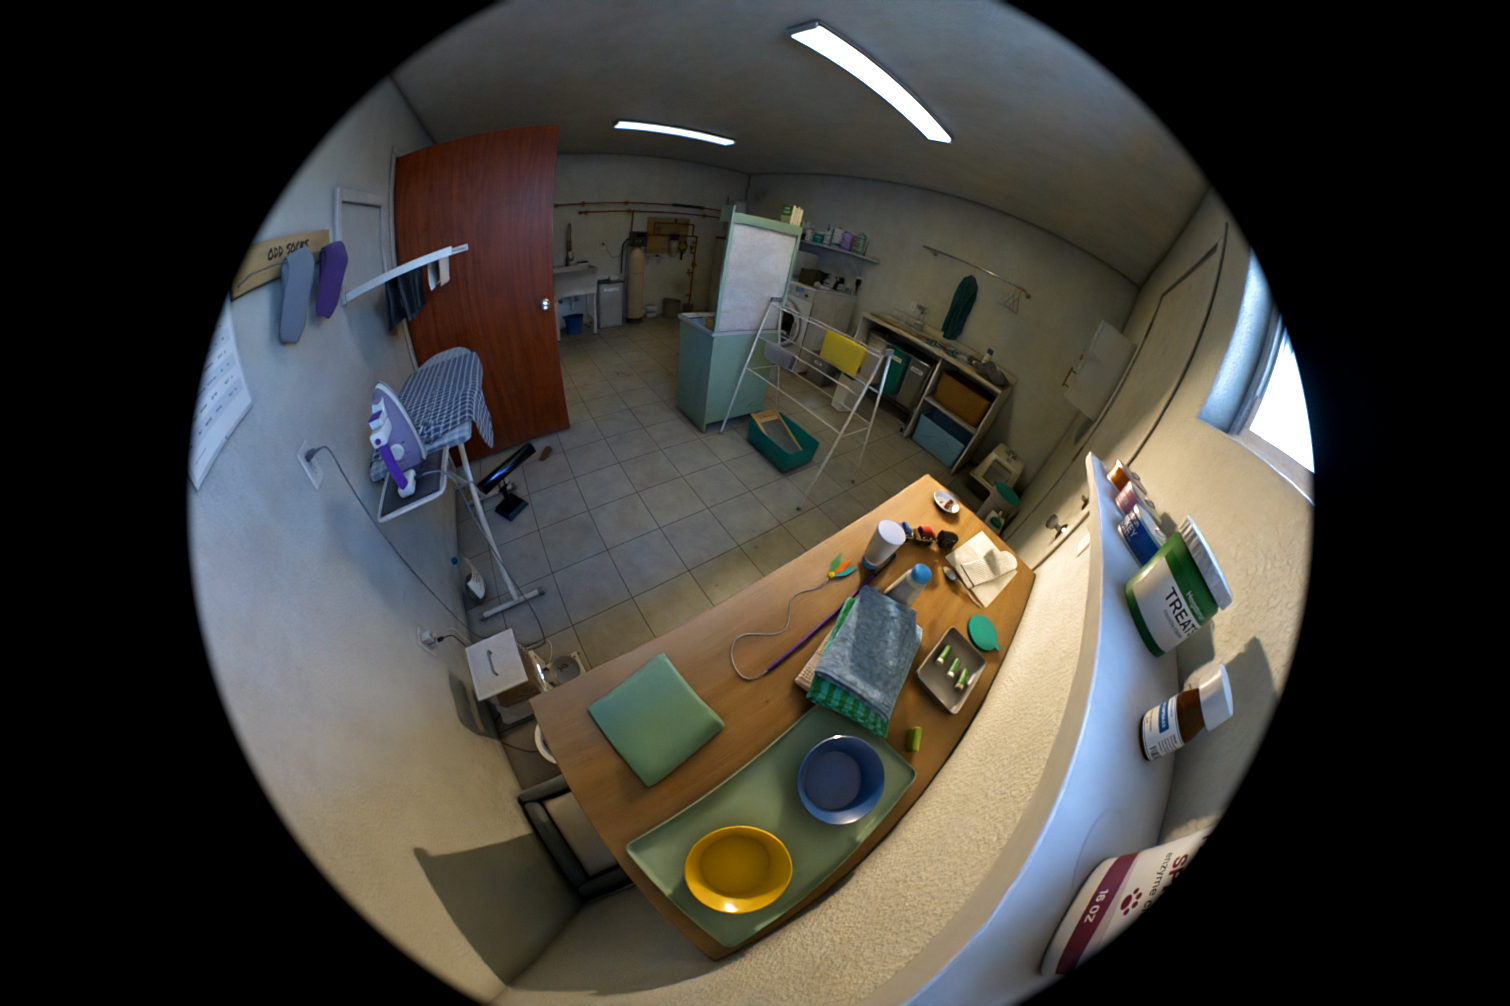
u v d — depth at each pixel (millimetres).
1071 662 310
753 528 1828
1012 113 362
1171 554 110
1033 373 2095
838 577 646
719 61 589
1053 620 466
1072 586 479
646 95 937
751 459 2252
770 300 1833
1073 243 1222
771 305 1848
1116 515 253
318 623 230
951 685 500
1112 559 184
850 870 274
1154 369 473
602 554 1534
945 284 2401
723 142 1903
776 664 498
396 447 486
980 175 1152
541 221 1111
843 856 284
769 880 249
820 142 1645
